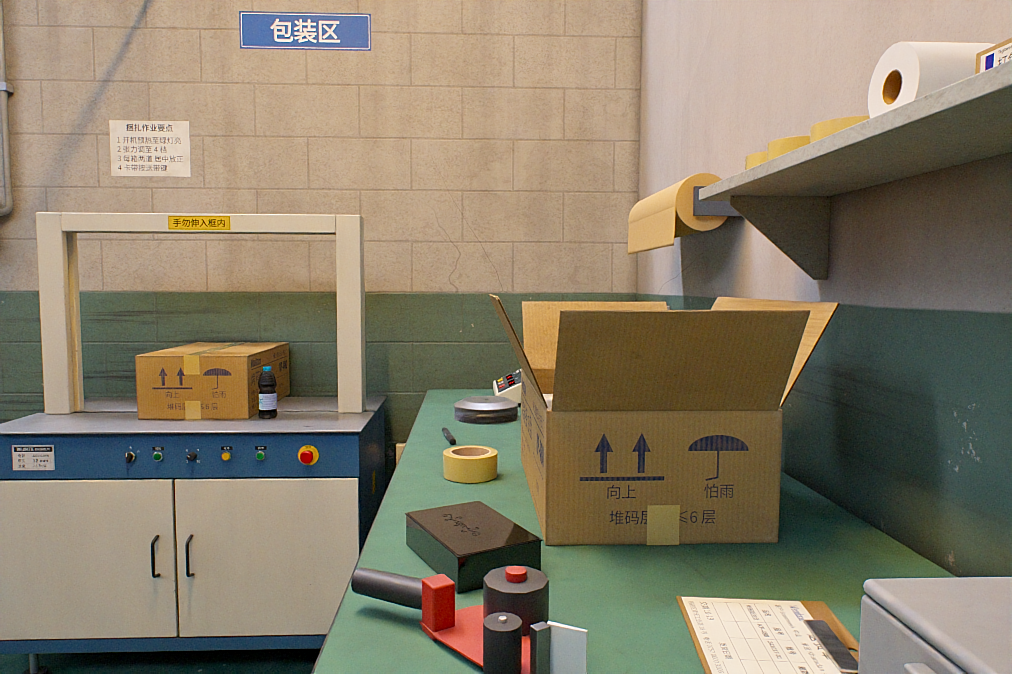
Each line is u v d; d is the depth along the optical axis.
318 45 2.632
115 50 2.604
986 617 0.422
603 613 0.801
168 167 2.644
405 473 1.389
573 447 0.997
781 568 0.930
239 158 2.653
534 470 1.175
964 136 0.754
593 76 2.684
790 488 1.296
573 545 1.009
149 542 2.045
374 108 2.659
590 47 2.675
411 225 2.699
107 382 2.697
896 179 1.061
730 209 1.646
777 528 1.019
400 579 0.778
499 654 0.642
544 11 2.658
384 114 2.662
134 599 2.057
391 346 2.732
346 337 2.279
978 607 0.435
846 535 1.053
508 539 0.898
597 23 2.670
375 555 0.969
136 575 2.051
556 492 1.001
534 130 2.691
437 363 2.744
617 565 0.938
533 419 1.197
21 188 2.628
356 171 2.674
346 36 2.634
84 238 2.651
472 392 2.432
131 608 2.058
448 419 1.945
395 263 2.708
